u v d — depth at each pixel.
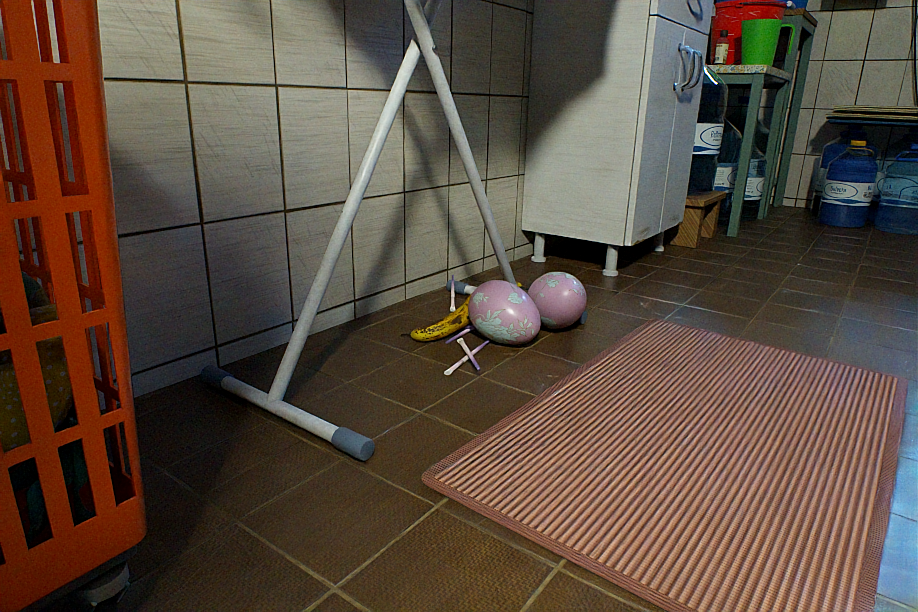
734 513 0.662
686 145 1.735
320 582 0.560
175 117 0.845
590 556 0.595
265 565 0.578
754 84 1.971
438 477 0.715
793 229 2.301
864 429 0.844
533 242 1.788
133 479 0.458
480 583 0.564
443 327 1.119
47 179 0.359
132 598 0.535
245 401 0.891
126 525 0.461
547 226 1.654
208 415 0.849
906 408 0.918
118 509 0.452
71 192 0.437
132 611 0.521
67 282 0.383
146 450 0.761
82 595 0.454
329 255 0.875
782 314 1.331
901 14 2.423
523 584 0.564
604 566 0.582
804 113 2.715
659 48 1.408
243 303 1.004
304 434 0.808
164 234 0.869
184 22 0.827
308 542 0.611
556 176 1.601
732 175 2.221
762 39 2.003
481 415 0.869
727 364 1.051
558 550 0.602
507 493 0.689
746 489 0.705
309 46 1.003
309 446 0.781
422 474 0.728
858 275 1.669
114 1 0.750
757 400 0.923
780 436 0.822
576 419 0.855
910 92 2.469
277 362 1.029
